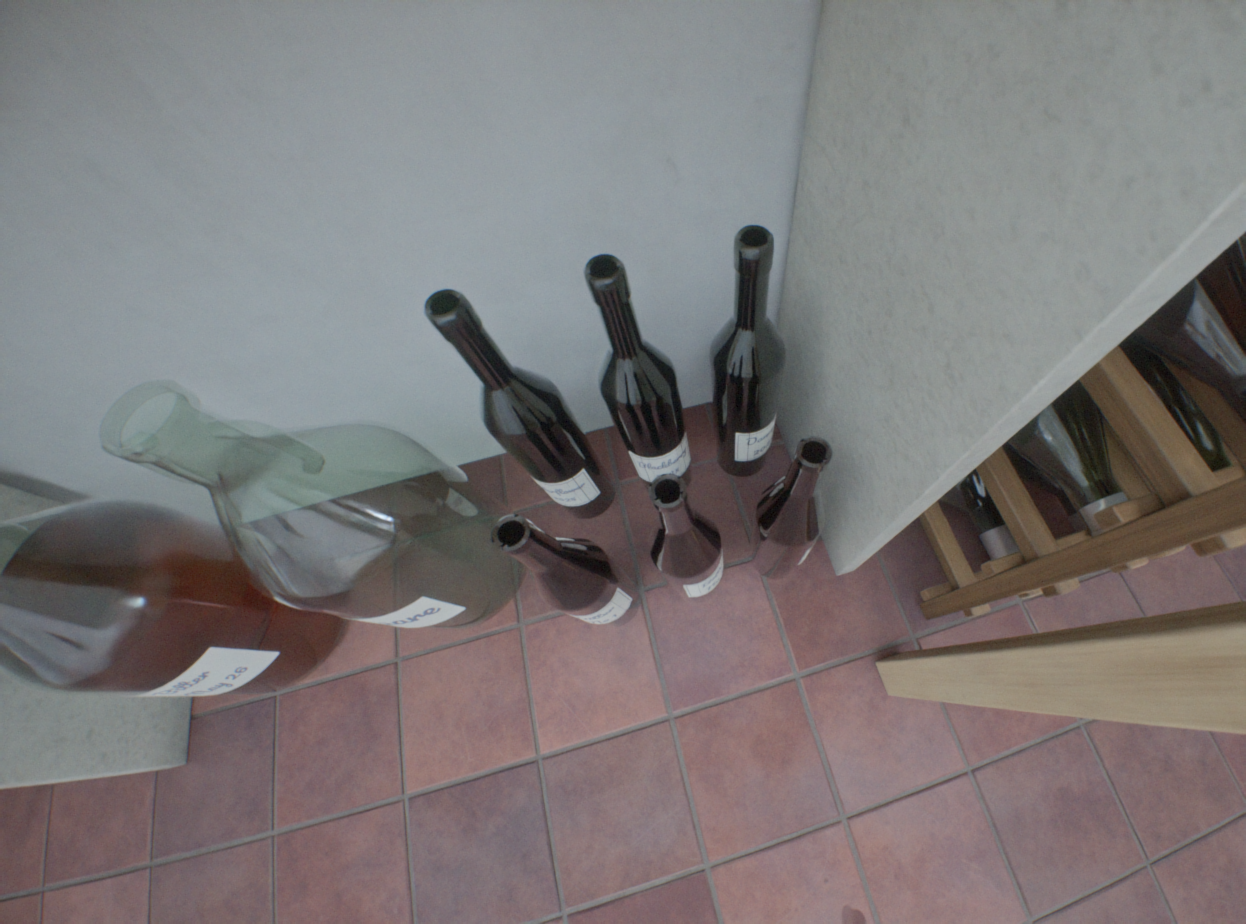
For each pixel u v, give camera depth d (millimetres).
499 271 339
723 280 414
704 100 274
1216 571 512
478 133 254
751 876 398
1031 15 128
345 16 191
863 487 364
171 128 201
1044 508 540
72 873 376
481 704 450
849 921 386
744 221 363
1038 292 158
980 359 197
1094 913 387
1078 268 141
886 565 511
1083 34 116
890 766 434
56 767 317
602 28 227
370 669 461
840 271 300
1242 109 90
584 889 393
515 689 456
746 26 244
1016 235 160
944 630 484
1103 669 181
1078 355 154
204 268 266
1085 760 436
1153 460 222
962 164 174
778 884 396
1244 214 104
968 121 164
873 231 249
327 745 431
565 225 322
